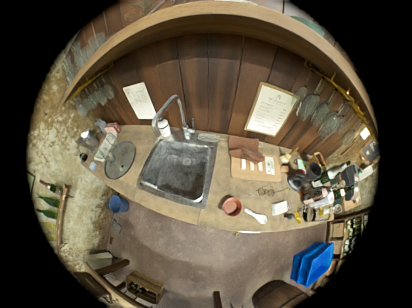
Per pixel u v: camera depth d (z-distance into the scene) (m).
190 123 0.696
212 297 0.507
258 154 0.568
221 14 0.051
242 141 0.629
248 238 1.013
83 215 0.576
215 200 0.486
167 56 0.311
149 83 0.451
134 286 0.411
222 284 0.649
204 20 0.080
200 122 0.669
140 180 0.543
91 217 0.700
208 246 0.998
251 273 0.701
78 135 0.565
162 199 0.490
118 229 1.020
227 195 0.496
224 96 0.466
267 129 0.556
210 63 0.329
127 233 1.015
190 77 0.407
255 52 0.234
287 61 0.205
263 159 0.565
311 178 0.328
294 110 0.383
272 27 0.051
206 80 0.409
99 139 0.769
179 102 0.458
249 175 0.527
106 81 0.401
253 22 0.058
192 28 0.134
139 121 0.772
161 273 0.735
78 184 0.588
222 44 0.242
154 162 0.660
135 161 0.612
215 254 0.932
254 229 0.393
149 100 0.559
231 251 0.939
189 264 0.853
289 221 0.380
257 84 0.358
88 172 0.753
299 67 0.196
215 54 0.288
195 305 0.398
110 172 0.564
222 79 0.387
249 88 0.389
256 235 1.020
